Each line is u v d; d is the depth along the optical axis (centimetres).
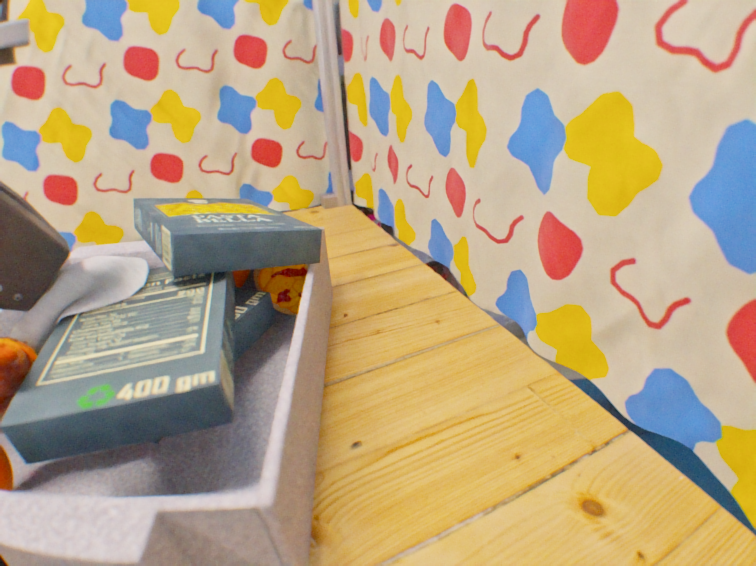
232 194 82.0
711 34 22.7
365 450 34.4
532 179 41.2
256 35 71.9
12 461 30.3
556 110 35.6
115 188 72.2
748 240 24.3
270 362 41.8
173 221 35.9
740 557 23.9
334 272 62.8
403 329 49.3
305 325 33.7
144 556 17.6
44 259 28.7
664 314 30.6
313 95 81.6
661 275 30.3
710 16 22.5
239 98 76.2
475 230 49.7
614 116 30.4
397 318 51.3
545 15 34.0
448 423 36.6
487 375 41.8
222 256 34.8
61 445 22.7
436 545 27.2
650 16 26.0
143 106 69.7
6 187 28.1
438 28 48.1
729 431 28.4
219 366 25.6
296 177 86.1
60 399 22.9
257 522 20.5
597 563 25.2
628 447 33.2
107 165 70.1
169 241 32.7
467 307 52.9
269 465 21.9
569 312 39.8
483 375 41.9
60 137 64.7
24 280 28.0
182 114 72.5
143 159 73.3
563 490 30.3
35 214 29.4
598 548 26.1
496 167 43.5
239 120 78.0
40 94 60.5
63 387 23.9
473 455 33.6
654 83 27.5
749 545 24.5
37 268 28.5
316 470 32.8
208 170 78.2
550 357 43.3
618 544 26.2
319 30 72.6
